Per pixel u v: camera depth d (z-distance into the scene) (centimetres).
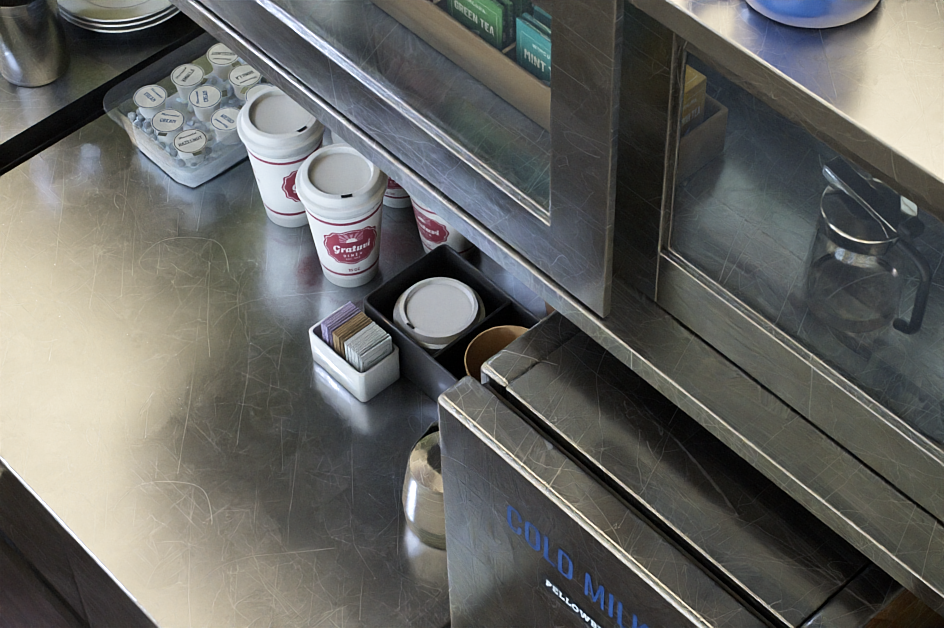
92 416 200.8
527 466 140.6
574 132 130.0
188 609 185.7
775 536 136.2
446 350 196.8
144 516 192.7
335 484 194.6
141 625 193.5
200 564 189.0
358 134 154.0
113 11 235.6
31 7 224.0
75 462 197.1
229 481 195.2
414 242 215.2
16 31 225.9
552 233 139.7
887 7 112.5
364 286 211.2
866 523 129.3
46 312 210.0
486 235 146.8
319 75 154.5
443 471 151.4
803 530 136.5
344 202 199.5
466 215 148.1
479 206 145.9
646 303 142.0
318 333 202.8
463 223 148.5
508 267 146.8
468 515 152.4
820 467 132.3
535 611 152.6
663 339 139.8
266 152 205.9
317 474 195.4
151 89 223.5
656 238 136.8
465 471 148.1
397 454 196.8
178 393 202.5
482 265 212.8
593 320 141.2
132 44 237.1
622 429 142.5
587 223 135.1
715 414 135.4
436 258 206.0
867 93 108.0
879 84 108.4
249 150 208.6
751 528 136.7
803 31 111.4
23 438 199.2
